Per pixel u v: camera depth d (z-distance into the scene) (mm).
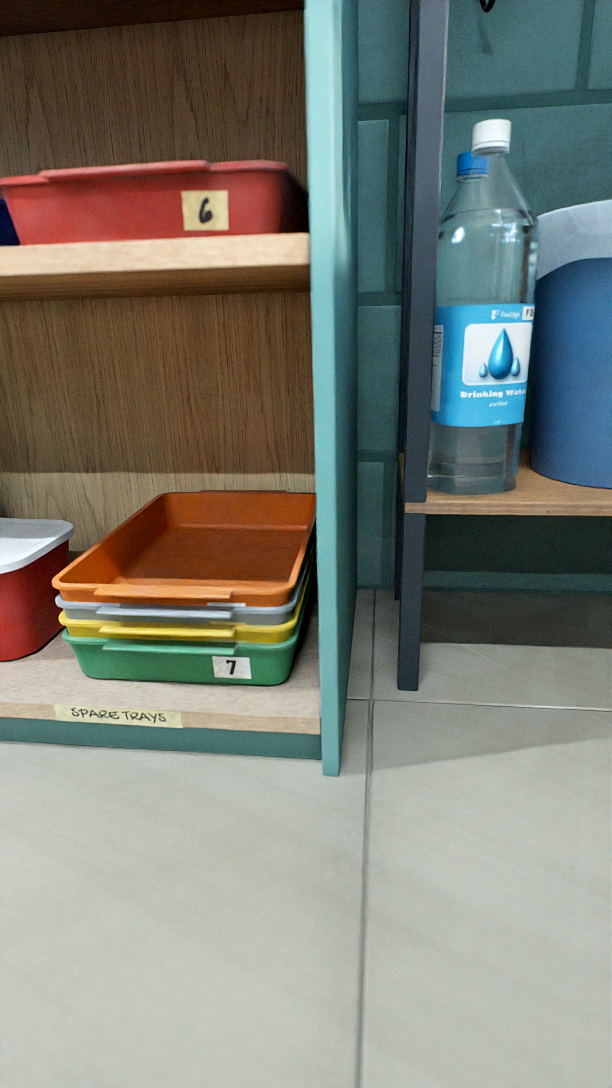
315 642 627
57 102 698
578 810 482
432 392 564
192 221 428
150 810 494
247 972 369
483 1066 319
